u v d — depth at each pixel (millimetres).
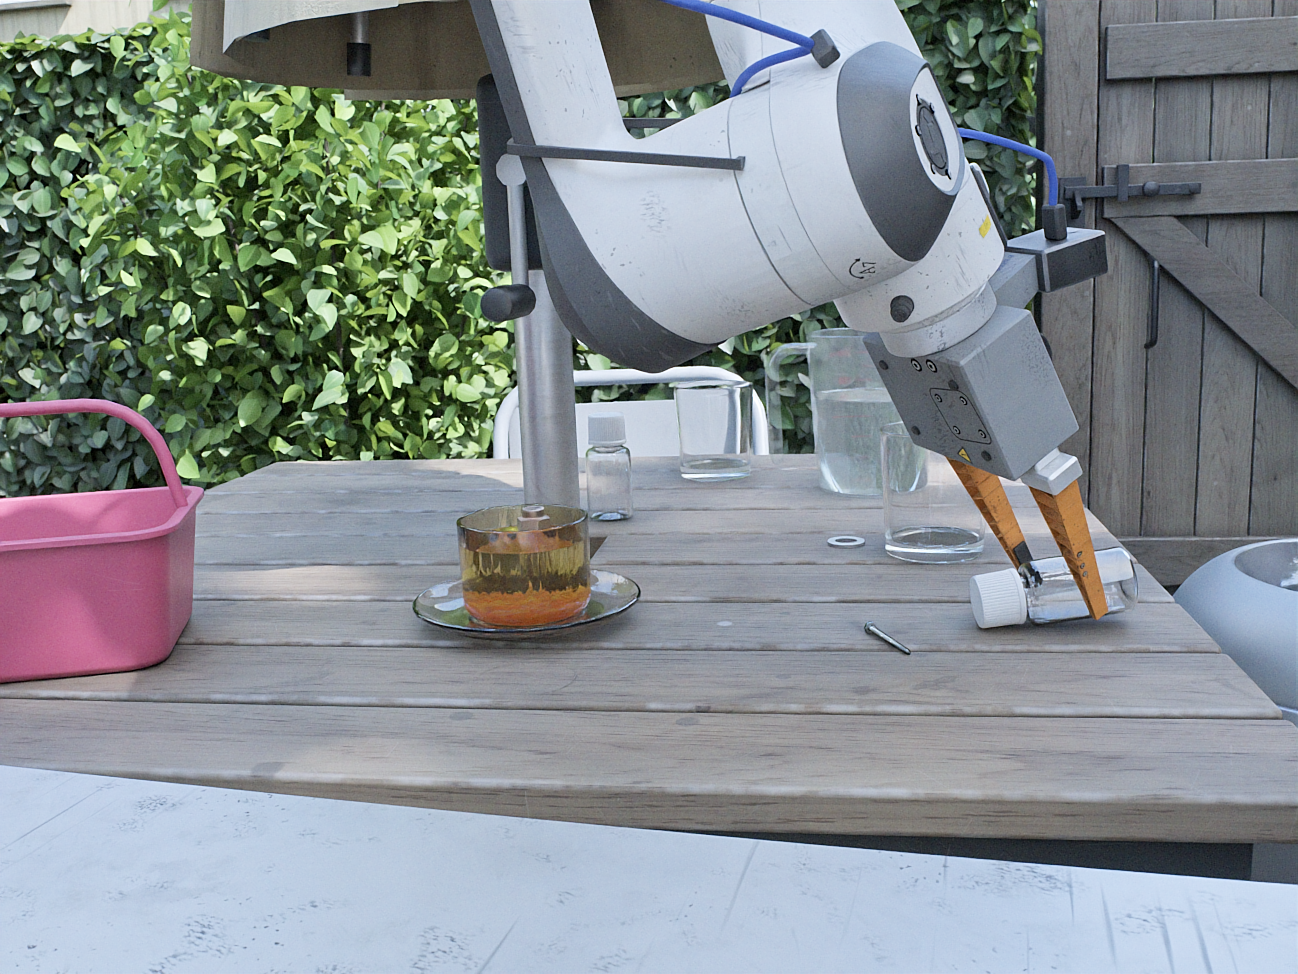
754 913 399
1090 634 705
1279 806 493
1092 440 2482
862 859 431
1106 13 2324
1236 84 2315
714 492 1158
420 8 1053
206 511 1167
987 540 933
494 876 430
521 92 518
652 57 1074
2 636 681
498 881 426
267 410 2056
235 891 425
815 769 539
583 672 677
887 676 651
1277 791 497
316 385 1992
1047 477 629
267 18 732
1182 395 2440
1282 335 2369
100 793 510
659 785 532
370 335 2054
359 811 485
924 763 541
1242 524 2471
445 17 1063
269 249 2133
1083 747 550
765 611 776
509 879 427
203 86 1914
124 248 1965
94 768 572
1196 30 2285
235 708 642
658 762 554
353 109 1922
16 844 466
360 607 821
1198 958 362
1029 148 633
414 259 2085
